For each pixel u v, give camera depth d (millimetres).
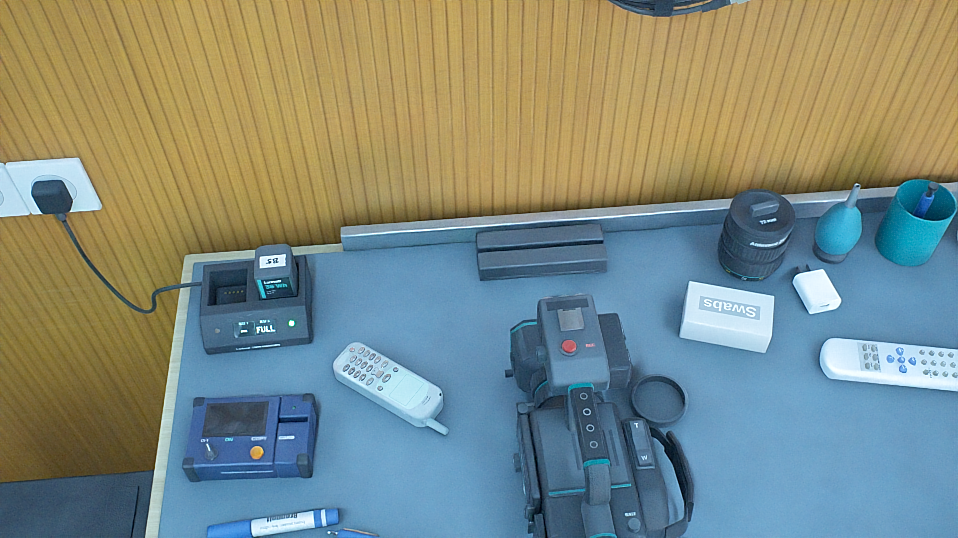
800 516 983
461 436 1047
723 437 1041
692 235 1221
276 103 1061
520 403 1002
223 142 1100
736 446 1034
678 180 1215
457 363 1106
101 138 1080
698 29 1028
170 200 1168
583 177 1196
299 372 1102
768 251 1111
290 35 991
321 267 1199
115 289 1238
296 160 1132
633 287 1171
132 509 1255
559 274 1182
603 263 1171
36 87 1016
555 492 898
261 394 1085
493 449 1037
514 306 1156
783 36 1045
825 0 1012
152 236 1216
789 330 1127
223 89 1039
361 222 1228
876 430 1043
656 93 1095
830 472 1013
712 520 982
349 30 992
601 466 848
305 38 995
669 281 1176
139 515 1252
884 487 1001
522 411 958
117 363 1432
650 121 1129
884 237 1179
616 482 904
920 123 1169
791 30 1039
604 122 1125
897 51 1075
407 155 1141
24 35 964
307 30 987
